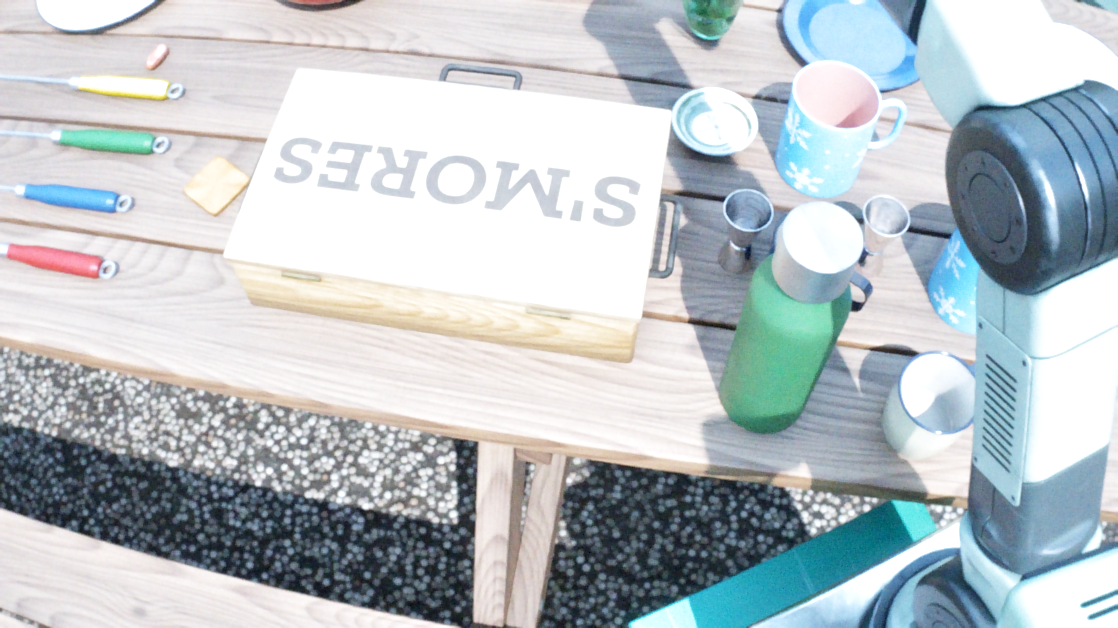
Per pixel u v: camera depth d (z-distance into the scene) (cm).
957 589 68.4
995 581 63.9
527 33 124.0
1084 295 50.8
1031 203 47.0
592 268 96.7
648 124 104.9
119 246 109.0
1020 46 49.7
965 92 51.4
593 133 104.3
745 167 114.6
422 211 99.6
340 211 99.5
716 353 103.6
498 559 117.0
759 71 121.7
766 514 173.1
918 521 114.6
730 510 173.4
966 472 97.5
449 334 103.5
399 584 166.4
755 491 175.0
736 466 98.0
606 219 99.3
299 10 126.3
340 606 121.0
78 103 119.4
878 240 101.7
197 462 175.7
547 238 98.2
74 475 173.4
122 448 176.4
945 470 97.6
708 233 110.4
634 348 101.0
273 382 101.4
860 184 113.9
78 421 178.6
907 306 106.5
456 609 164.6
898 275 108.3
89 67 122.4
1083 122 47.3
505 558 116.9
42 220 110.9
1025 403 55.0
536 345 102.4
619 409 100.7
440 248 97.6
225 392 103.7
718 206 112.1
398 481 175.2
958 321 103.8
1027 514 58.9
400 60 121.8
